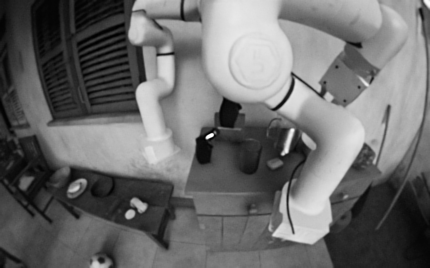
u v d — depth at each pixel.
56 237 0.622
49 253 0.457
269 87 0.099
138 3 0.250
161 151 0.495
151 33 0.326
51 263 0.395
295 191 0.256
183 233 0.976
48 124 0.708
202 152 0.461
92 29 0.468
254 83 0.094
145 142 0.477
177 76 0.629
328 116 0.176
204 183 0.414
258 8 0.072
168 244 0.880
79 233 0.764
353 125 0.142
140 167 0.963
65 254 0.537
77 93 0.660
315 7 0.073
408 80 0.456
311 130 0.209
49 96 0.659
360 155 0.394
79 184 0.727
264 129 0.707
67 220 0.825
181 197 1.128
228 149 0.564
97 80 0.641
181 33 0.524
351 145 0.144
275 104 0.249
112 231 0.887
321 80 0.226
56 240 0.598
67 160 1.032
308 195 0.220
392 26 0.061
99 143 0.867
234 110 0.379
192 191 0.387
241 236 0.601
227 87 0.100
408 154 0.791
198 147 0.449
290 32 0.495
